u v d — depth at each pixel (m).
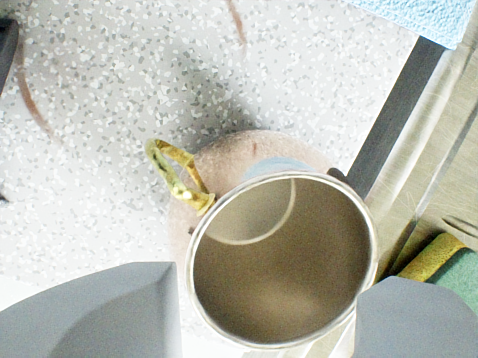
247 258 0.303
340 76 0.291
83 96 0.267
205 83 0.277
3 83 0.230
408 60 0.335
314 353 0.351
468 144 0.330
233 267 0.296
